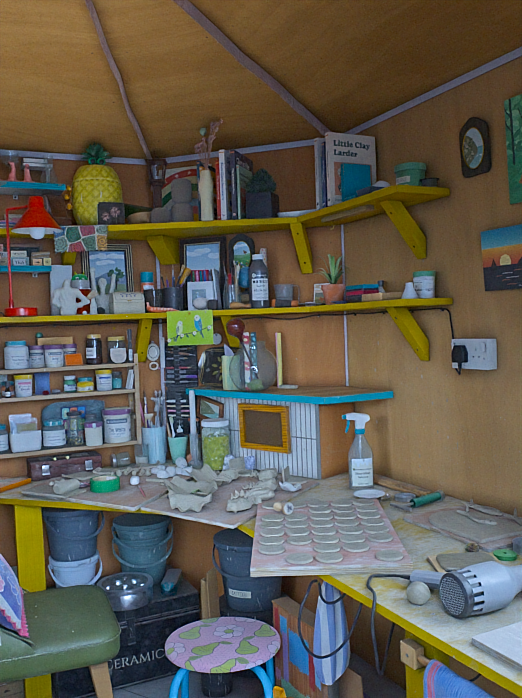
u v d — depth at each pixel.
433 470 2.226
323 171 2.364
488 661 1.107
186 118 2.569
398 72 2.080
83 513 2.539
